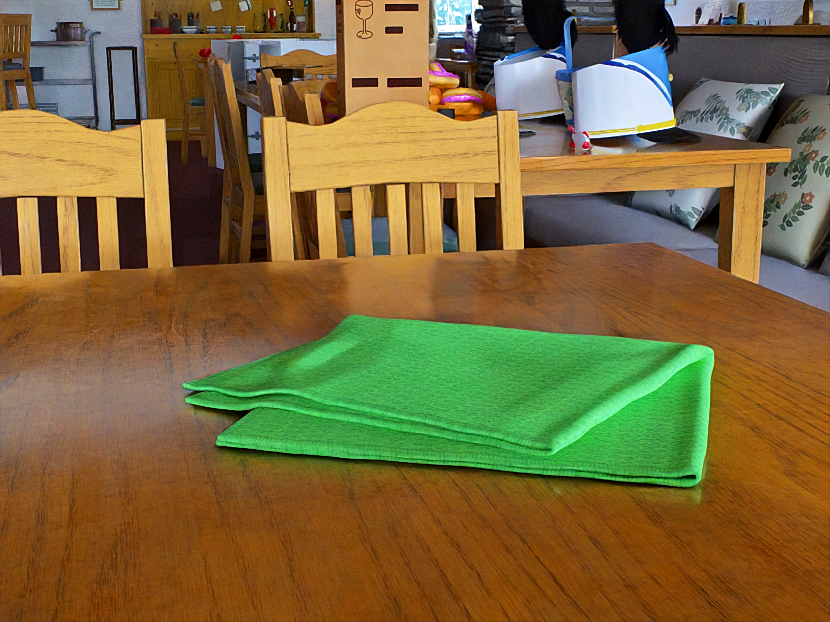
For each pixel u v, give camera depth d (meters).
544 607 0.472
